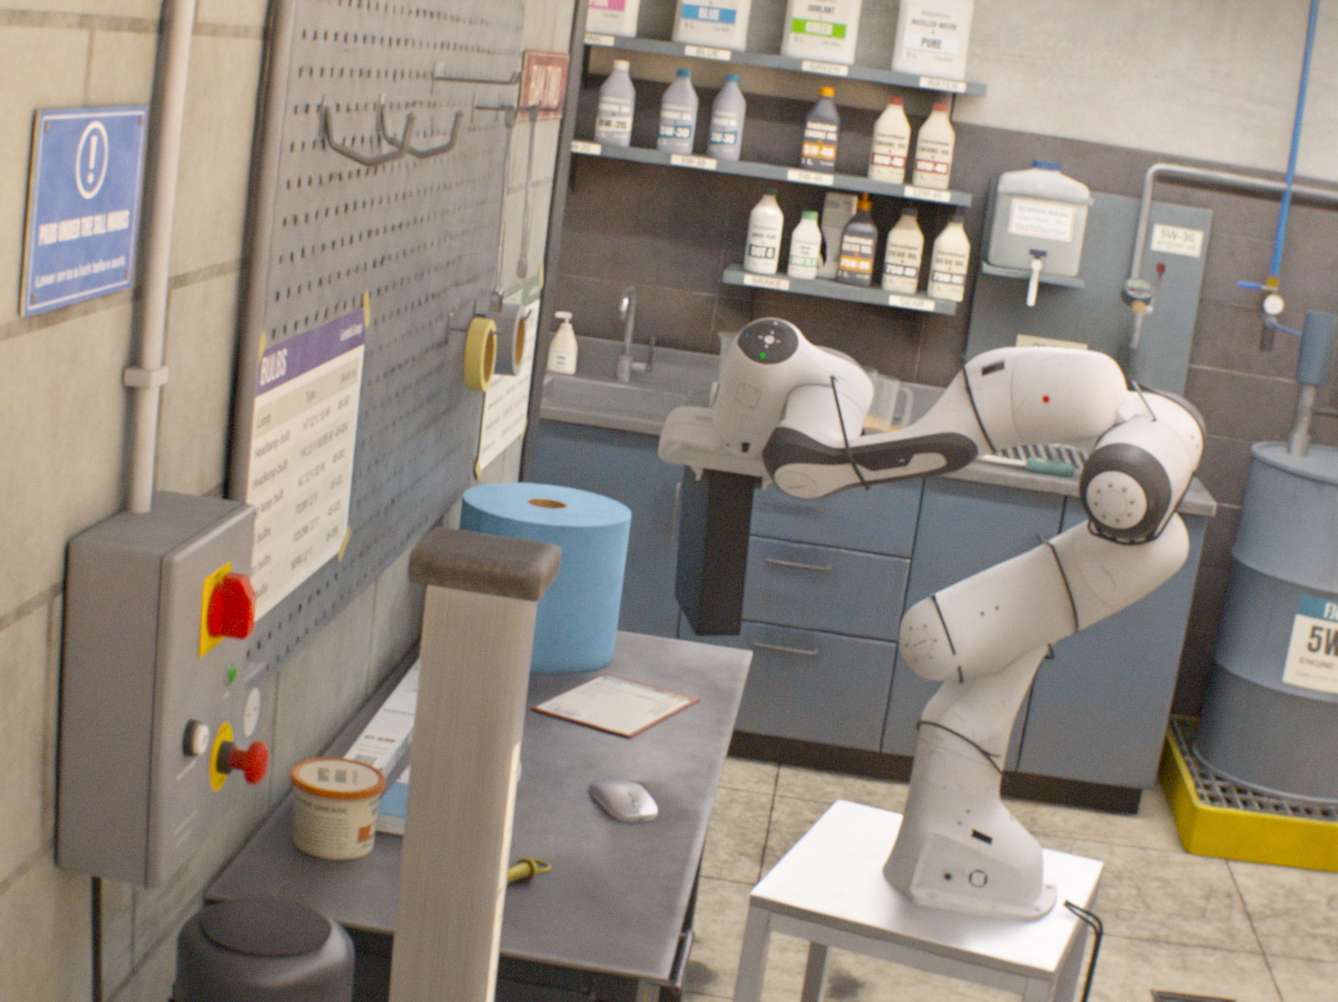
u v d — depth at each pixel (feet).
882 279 18.310
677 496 16.666
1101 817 16.897
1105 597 7.206
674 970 10.537
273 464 6.625
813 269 17.826
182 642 5.109
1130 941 14.312
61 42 4.487
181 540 5.142
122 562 4.987
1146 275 17.898
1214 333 18.025
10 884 4.902
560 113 11.632
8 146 4.297
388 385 8.171
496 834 3.843
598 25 17.473
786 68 17.154
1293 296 17.864
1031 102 17.846
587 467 16.838
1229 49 17.520
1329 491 15.992
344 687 8.408
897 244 17.675
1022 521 16.477
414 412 8.769
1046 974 7.220
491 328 9.214
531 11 10.329
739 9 17.346
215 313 5.976
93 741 5.099
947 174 17.297
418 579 3.722
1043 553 7.378
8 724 4.778
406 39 7.787
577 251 18.603
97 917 5.320
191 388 5.857
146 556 4.978
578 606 9.579
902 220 17.685
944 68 17.185
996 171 17.985
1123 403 7.000
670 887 7.259
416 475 8.984
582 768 8.378
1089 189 17.911
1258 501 16.618
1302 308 17.875
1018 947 7.385
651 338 18.366
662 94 18.217
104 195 4.873
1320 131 17.559
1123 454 6.785
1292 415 18.081
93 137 4.736
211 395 6.058
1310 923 14.949
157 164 5.161
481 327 9.105
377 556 8.430
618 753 8.617
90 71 4.694
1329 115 17.519
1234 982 13.736
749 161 17.946
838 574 16.757
